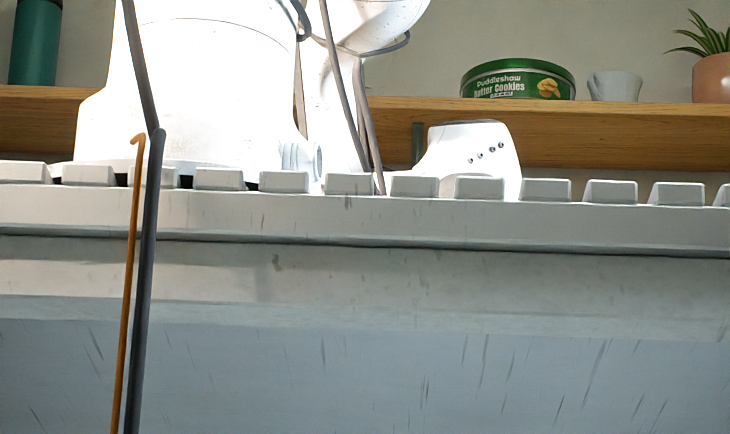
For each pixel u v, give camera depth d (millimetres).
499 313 868
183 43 1033
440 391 1106
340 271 875
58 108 2877
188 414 1175
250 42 1044
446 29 3127
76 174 883
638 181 3016
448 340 1013
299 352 1044
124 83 970
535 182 881
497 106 2828
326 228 872
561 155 2974
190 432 1216
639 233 871
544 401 1118
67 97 2844
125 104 943
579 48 3110
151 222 831
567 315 867
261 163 937
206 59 1022
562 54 3106
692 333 883
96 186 882
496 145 1673
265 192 881
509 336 1003
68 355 1065
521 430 1181
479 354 1035
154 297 870
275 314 880
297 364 1066
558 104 2827
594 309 867
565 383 1081
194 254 878
